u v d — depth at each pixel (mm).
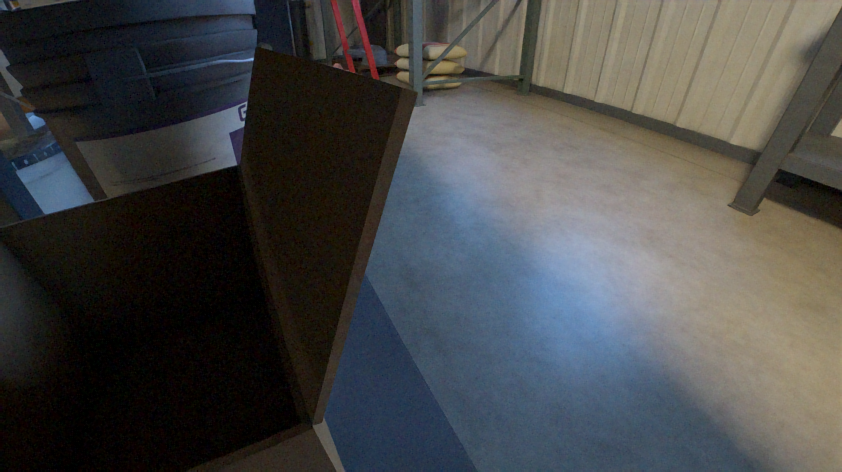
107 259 310
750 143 1390
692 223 976
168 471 249
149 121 305
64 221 273
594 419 500
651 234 934
